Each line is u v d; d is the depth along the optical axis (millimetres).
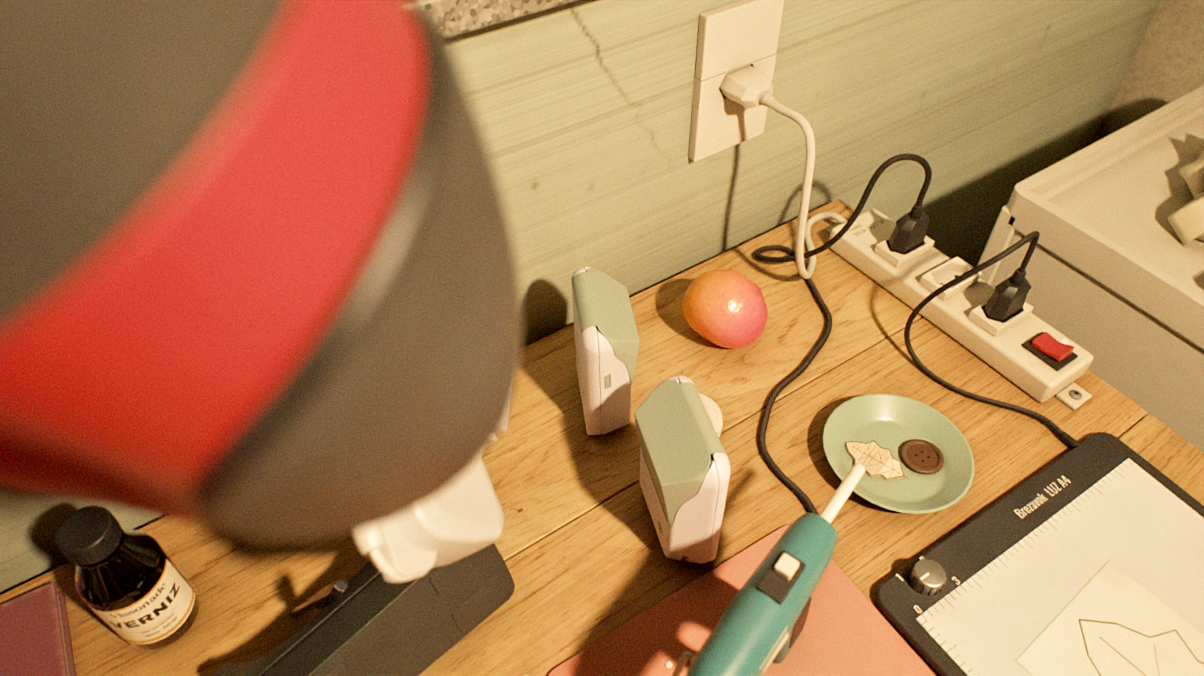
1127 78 1057
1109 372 723
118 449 91
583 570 521
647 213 672
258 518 116
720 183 704
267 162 77
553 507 554
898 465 569
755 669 372
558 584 515
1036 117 979
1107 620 487
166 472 100
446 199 104
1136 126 798
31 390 75
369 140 90
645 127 609
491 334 135
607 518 548
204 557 530
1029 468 576
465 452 153
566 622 498
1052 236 711
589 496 560
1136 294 666
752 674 370
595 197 624
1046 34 871
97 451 91
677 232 711
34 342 70
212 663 481
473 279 119
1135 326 683
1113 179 773
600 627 496
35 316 68
